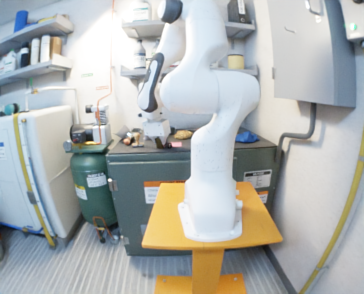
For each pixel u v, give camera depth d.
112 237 1.251
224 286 0.894
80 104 1.453
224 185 0.476
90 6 1.241
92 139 1.256
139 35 1.313
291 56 0.650
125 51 1.382
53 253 1.063
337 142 0.583
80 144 1.157
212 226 0.428
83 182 1.160
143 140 1.185
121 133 1.122
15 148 0.925
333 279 0.466
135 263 1.111
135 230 1.026
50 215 1.055
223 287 0.887
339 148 0.572
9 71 1.075
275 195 1.093
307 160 0.788
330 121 0.619
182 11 0.500
